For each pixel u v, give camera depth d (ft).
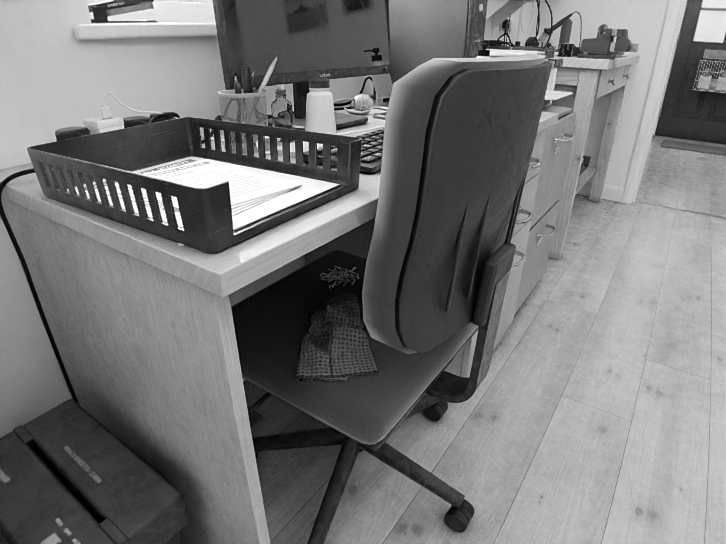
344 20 3.212
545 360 4.777
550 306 5.731
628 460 3.614
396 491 3.399
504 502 3.305
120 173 1.475
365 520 3.188
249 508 1.921
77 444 2.262
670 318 5.470
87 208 1.718
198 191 1.284
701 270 6.613
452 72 1.470
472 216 1.856
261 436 3.505
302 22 2.922
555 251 6.902
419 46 4.104
